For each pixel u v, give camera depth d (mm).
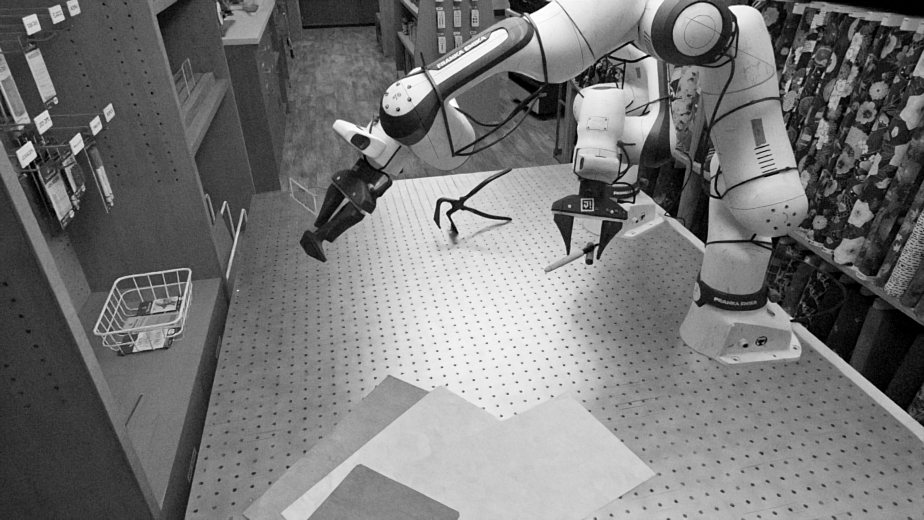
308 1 8767
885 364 1645
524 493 895
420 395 1076
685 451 963
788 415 1030
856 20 1512
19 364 837
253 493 902
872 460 946
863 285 1522
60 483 954
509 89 5516
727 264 1079
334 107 5405
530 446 970
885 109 1435
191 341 1508
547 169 2009
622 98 1131
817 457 952
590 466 937
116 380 1386
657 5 850
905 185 1386
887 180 1449
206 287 1724
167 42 2201
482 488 900
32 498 957
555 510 870
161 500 1103
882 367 1647
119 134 1515
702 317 1156
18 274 774
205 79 2139
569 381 1107
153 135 1533
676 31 819
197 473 936
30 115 1451
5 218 736
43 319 812
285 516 862
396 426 1009
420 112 852
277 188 3798
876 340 1599
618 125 1122
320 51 7545
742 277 1079
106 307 1642
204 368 1488
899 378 1509
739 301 1101
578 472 927
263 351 1192
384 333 1238
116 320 1589
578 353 1176
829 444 974
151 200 1614
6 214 734
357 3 8923
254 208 1766
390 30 7157
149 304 1641
